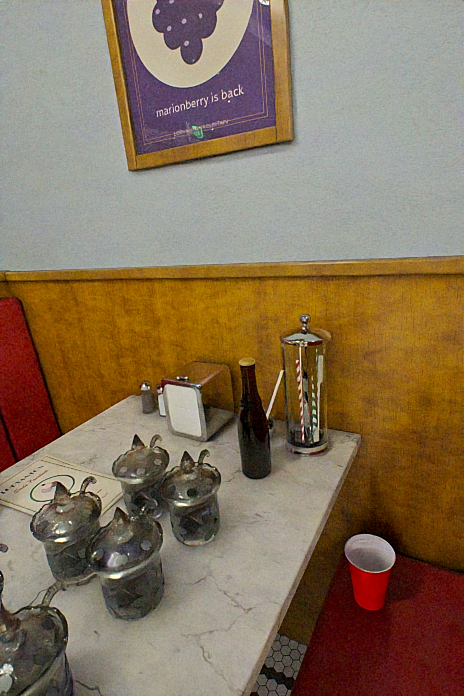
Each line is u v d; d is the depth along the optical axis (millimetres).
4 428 1290
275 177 822
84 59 955
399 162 708
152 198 984
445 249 715
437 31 628
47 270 1227
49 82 1027
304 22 712
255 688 1099
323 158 766
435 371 771
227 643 477
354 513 962
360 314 807
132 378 1196
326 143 756
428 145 680
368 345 818
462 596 805
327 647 736
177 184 938
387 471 886
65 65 987
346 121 728
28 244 1264
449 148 667
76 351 1286
